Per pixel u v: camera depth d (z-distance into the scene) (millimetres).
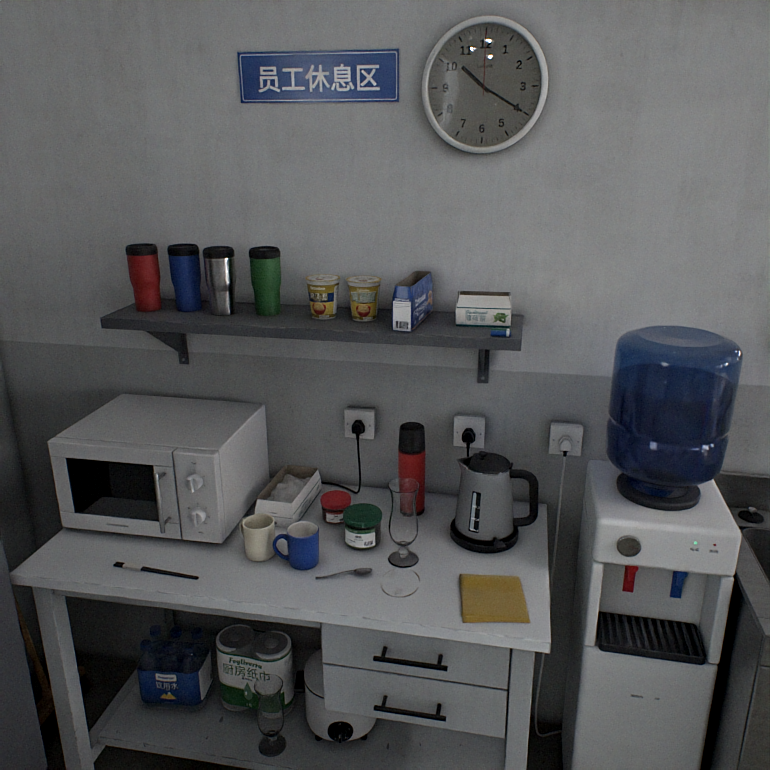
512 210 1809
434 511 2019
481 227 1838
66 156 2002
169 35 1836
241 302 2038
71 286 2137
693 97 1648
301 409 2120
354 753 1982
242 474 1943
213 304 1886
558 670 2245
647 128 1687
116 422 1951
